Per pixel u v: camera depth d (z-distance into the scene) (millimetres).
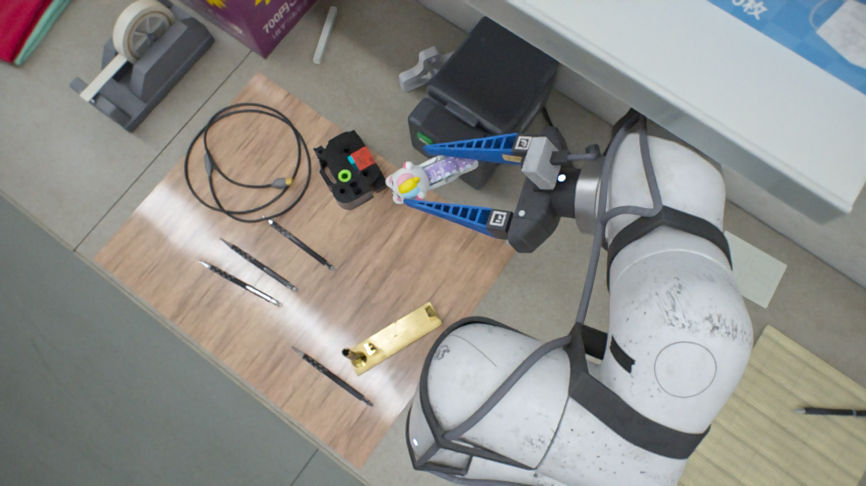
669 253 360
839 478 790
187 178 891
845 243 800
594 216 545
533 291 855
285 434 1554
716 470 793
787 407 813
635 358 330
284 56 946
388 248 870
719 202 416
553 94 929
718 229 394
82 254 869
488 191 891
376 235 874
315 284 857
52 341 1612
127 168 901
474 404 360
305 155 904
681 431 331
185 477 1529
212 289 856
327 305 850
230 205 886
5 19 935
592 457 352
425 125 804
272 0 867
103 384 1585
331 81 935
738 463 795
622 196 428
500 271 861
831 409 803
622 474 350
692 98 379
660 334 321
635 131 463
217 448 1546
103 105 854
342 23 960
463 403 363
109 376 1590
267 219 869
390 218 880
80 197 890
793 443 801
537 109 876
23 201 889
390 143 910
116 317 1628
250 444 1548
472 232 875
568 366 372
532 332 841
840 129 374
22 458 1540
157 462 1538
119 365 1597
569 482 368
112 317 1628
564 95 933
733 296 326
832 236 806
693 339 314
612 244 419
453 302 850
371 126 917
